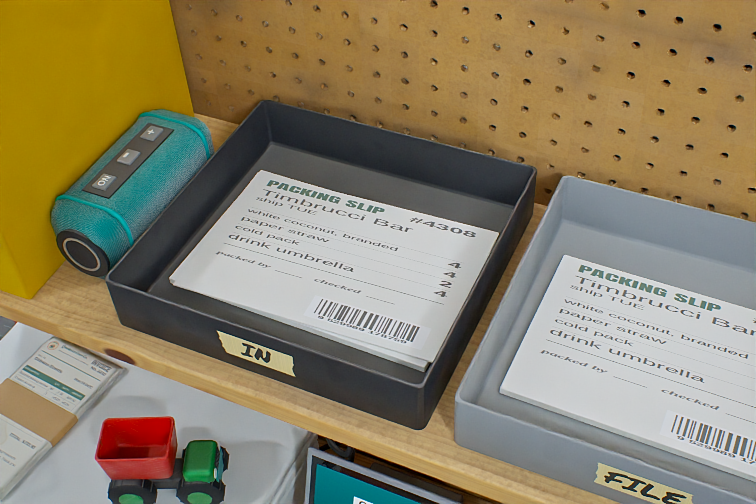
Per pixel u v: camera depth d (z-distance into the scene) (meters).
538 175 0.793
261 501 0.993
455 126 0.795
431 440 0.645
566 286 0.724
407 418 0.643
